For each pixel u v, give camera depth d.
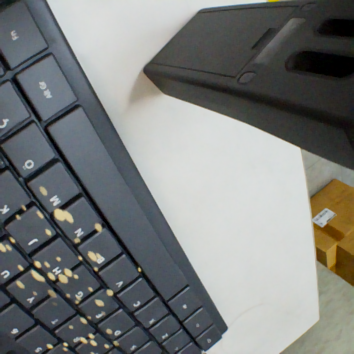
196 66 0.117
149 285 0.185
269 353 0.307
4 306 0.143
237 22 0.117
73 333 0.163
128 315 0.178
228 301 0.242
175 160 0.180
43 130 0.133
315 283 0.293
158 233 0.177
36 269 0.146
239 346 0.275
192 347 0.215
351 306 0.350
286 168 0.219
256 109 0.090
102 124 0.144
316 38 0.081
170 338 0.201
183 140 0.178
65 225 0.143
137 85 0.156
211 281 0.225
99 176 0.144
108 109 0.155
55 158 0.138
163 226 0.177
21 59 0.114
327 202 1.521
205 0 0.155
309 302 0.302
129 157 0.156
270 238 0.237
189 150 0.181
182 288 0.193
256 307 0.262
